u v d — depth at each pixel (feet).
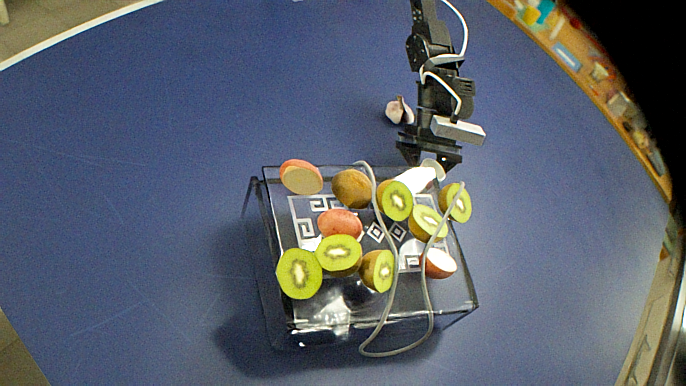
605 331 2.242
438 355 2.187
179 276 2.283
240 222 2.367
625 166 2.741
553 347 2.206
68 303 2.243
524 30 4.149
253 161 2.476
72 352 2.180
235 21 2.854
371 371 2.164
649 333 2.765
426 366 2.171
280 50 2.765
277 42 2.792
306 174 1.811
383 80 2.724
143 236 2.340
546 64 3.067
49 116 2.568
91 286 2.267
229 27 2.829
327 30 2.867
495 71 2.896
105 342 2.193
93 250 2.318
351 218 1.805
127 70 2.679
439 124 1.864
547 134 2.716
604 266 2.385
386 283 1.791
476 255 2.352
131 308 2.238
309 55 2.762
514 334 2.224
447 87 1.765
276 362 2.173
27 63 2.718
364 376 2.157
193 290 2.264
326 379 2.153
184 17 2.858
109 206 2.387
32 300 2.247
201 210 2.383
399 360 2.179
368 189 1.829
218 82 2.651
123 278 2.278
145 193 2.409
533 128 2.717
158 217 2.370
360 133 2.563
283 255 1.758
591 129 2.829
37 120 2.561
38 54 2.744
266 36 2.809
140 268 2.293
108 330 2.209
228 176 2.444
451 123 1.865
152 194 2.408
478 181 2.507
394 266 1.806
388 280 1.797
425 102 2.106
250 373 2.159
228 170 2.455
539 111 2.796
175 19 2.849
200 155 2.481
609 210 2.544
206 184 2.428
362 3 3.031
